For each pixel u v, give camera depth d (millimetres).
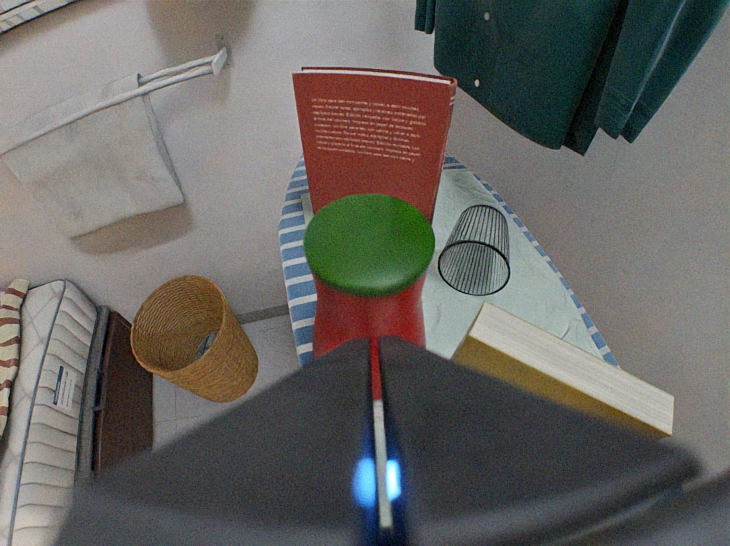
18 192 502
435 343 315
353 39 568
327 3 489
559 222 455
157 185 585
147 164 538
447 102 242
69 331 672
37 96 385
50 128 343
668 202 255
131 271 865
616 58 159
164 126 578
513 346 125
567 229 440
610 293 374
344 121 283
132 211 623
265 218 901
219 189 769
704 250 221
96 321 826
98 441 653
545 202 477
